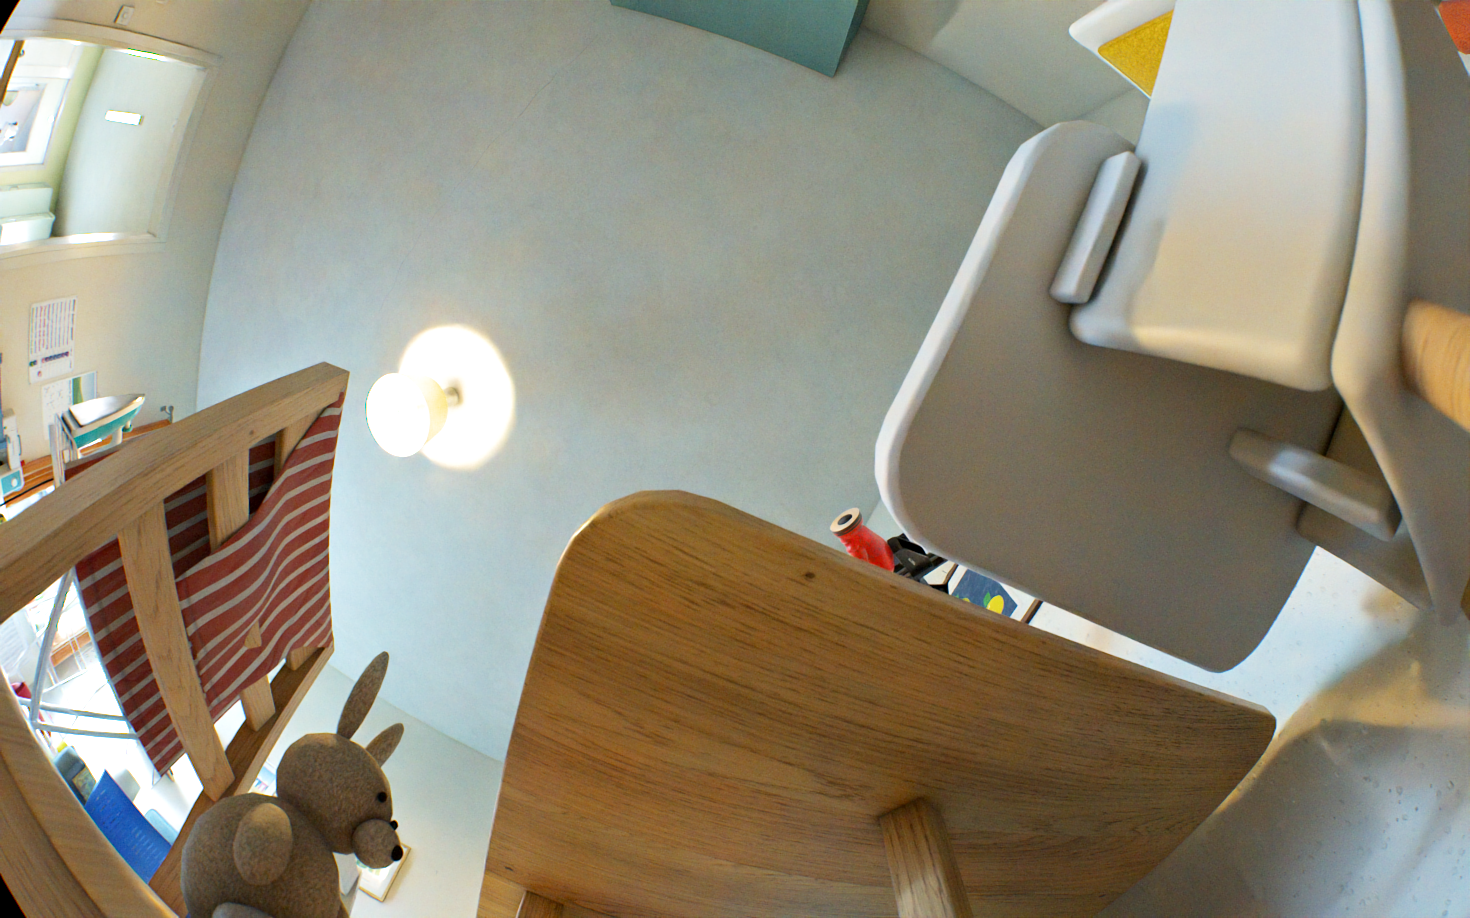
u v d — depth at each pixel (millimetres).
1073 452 297
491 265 1958
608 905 402
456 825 2135
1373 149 72
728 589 294
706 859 369
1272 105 123
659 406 2124
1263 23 120
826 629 301
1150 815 382
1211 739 353
